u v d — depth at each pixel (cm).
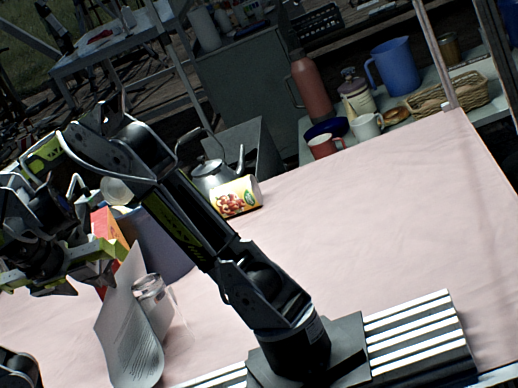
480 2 101.3
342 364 123.9
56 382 169.4
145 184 122.8
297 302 125.7
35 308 208.7
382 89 323.9
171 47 449.0
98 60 664.0
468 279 141.2
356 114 287.6
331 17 698.6
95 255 129.9
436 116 211.6
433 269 148.5
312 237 179.8
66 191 577.0
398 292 146.6
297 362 124.6
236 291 124.2
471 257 146.8
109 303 149.9
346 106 286.6
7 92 961.7
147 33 654.3
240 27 511.6
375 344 129.0
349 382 121.2
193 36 1057.4
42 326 197.1
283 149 501.2
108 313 149.2
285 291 128.8
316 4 915.2
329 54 705.3
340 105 327.7
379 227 171.1
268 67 484.1
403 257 156.5
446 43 307.5
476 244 150.0
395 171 192.3
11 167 137.9
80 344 180.3
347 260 164.4
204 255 123.8
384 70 305.9
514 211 154.7
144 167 121.2
